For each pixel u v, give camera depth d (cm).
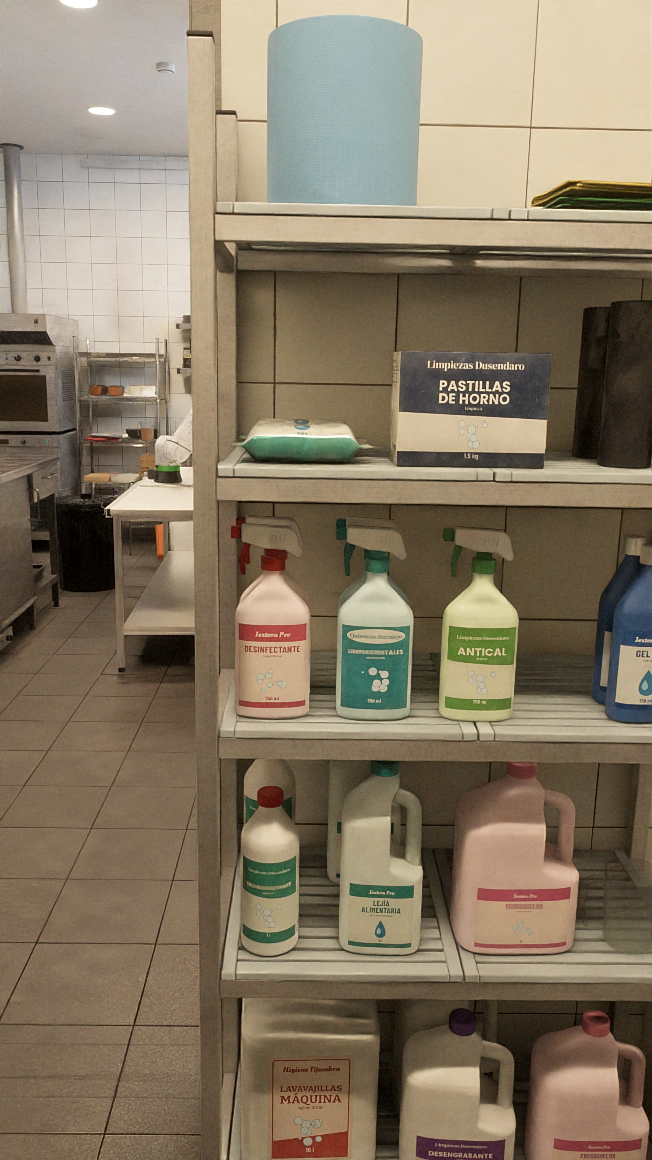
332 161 119.7
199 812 130.6
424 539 161.2
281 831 137.1
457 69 144.5
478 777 171.4
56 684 424.2
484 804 139.8
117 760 344.1
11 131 653.7
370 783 138.4
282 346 153.6
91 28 449.7
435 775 171.2
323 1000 154.8
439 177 148.0
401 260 148.1
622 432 126.2
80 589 594.1
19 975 222.5
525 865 138.0
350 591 136.7
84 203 729.1
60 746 355.7
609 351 126.3
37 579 532.0
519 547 161.7
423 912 152.7
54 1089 187.8
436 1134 148.2
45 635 500.0
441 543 161.4
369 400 155.8
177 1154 172.9
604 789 172.2
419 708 137.7
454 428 122.8
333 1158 154.0
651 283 152.1
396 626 128.8
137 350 754.7
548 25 143.3
